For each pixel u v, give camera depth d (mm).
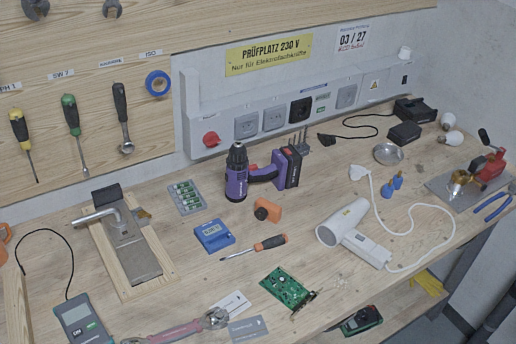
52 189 1128
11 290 939
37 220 1161
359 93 1537
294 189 1336
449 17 1560
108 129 1119
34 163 1053
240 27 1156
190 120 1199
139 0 961
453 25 1557
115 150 1170
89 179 1202
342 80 1445
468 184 1401
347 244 1154
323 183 1366
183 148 1318
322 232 1163
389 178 1407
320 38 1365
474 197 1354
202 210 1240
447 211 1301
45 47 904
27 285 1003
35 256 1070
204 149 1292
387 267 1116
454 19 1545
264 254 1141
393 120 1668
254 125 1329
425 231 1241
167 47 1074
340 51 1442
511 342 1741
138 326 955
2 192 1046
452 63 1616
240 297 1035
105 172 1194
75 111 980
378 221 1259
